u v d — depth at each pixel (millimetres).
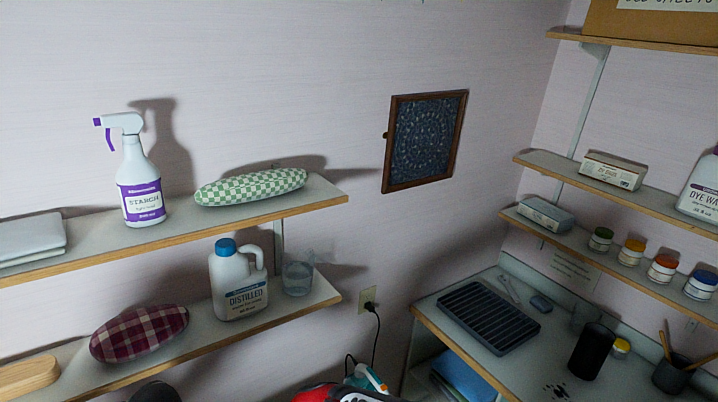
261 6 936
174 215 925
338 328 1622
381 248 1557
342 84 1149
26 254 733
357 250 1485
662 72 1377
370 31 1125
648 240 1522
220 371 1361
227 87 972
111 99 848
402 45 1206
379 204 1446
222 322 1103
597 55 1468
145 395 661
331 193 1075
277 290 1235
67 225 861
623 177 1417
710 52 1098
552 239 1605
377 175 1379
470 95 1469
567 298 1830
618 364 1574
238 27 928
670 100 1375
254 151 1085
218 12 891
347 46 1105
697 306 1286
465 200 1736
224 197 947
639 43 1223
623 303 1648
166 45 862
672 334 1525
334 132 1204
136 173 818
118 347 923
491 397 1776
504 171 1811
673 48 1159
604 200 1622
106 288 1017
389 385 2066
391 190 1421
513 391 1434
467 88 1444
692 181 1245
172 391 690
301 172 1058
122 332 944
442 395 1913
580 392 1447
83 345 1004
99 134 863
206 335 1058
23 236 759
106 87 834
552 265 1871
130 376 933
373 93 1223
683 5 1132
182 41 876
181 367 1260
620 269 1445
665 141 1411
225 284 1042
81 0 754
